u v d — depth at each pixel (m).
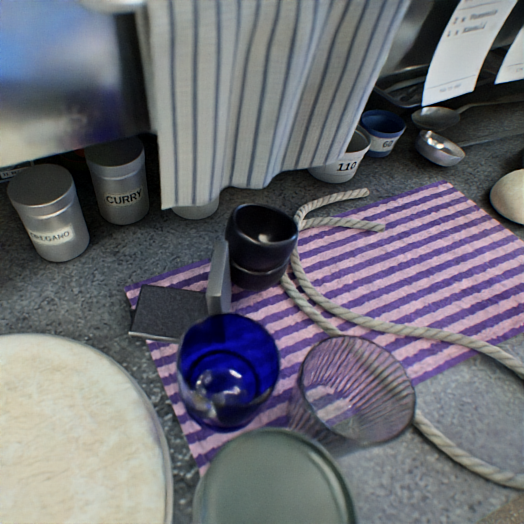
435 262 0.493
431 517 0.333
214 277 0.344
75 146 0.318
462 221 0.536
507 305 0.456
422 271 0.484
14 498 0.331
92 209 0.549
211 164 0.318
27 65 0.259
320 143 0.362
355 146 0.593
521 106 0.719
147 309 0.434
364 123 0.636
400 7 0.283
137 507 0.327
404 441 0.369
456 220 0.537
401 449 0.365
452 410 0.387
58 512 0.325
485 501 0.341
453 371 0.412
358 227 0.521
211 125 0.290
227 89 0.275
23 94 0.271
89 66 0.275
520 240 0.516
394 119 0.622
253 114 0.309
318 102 0.326
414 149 0.640
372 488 0.346
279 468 0.258
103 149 0.468
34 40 0.249
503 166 0.616
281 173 0.599
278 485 0.252
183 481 0.348
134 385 0.396
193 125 0.287
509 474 0.343
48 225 0.437
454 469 0.356
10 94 0.268
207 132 0.293
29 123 0.288
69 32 0.254
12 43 0.246
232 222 0.391
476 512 0.336
